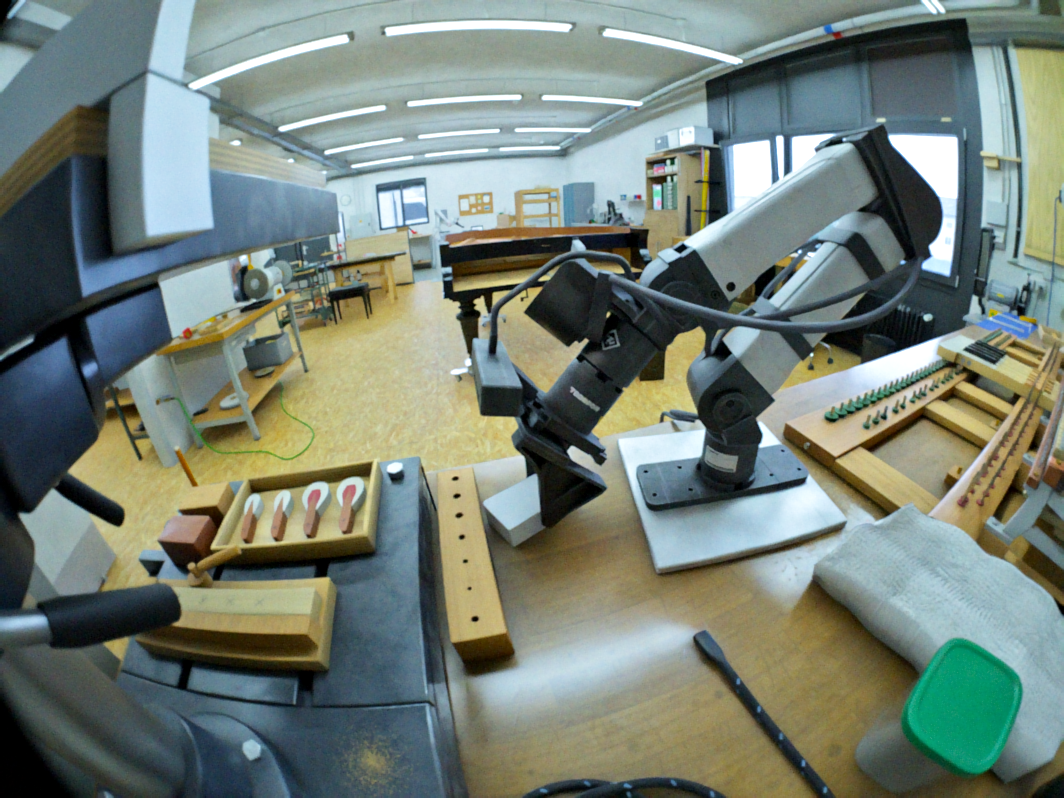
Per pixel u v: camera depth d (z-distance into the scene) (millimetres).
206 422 1848
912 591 195
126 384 2344
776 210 283
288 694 137
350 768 105
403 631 205
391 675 172
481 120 6093
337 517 297
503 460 487
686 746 165
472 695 205
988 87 1192
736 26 2493
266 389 2298
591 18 2564
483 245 2546
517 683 218
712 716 183
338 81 3001
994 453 293
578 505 355
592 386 341
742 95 3695
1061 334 827
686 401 2471
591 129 6627
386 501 331
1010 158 1241
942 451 409
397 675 173
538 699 206
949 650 117
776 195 281
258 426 2208
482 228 9565
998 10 678
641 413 2358
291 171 164
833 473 414
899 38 1685
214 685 117
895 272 263
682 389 2633
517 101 5097
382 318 4868
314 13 1597
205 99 54
